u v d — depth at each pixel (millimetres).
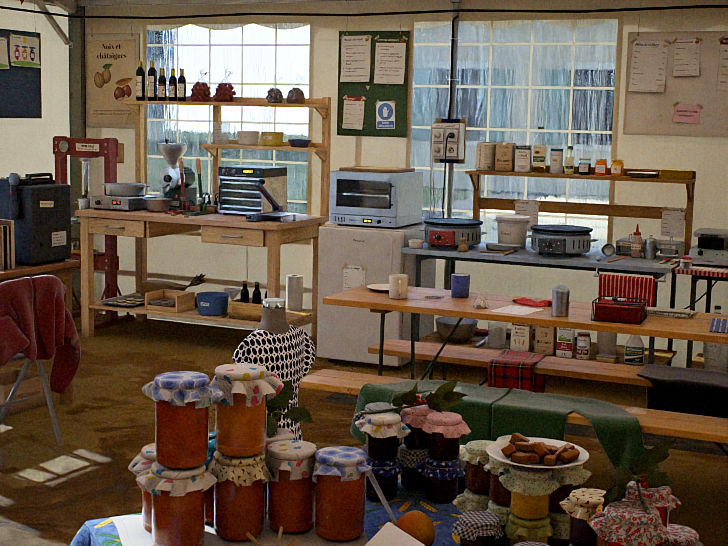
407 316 6990
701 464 5237
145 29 8270
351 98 7642
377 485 2131
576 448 2029
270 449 2140
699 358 6575
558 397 4421
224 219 7300
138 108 8184
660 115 6826
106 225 7607
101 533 2135
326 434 5583
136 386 6456
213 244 8248
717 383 4708
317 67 7742
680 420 4162
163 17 8046
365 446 2422
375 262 6901
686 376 4837
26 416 5786
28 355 4912
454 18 7195
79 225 8642
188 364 7039
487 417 4314
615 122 6963
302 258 7954
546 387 6653
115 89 8415
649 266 6170
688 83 6740
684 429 4043
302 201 7902
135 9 8287
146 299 7630
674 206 6876
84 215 7657
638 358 6355
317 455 2111
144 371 6827
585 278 7150
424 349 5309
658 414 4239
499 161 7015
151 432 5550
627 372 4926
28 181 5738
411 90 7487
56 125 8472
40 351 5036
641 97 6860
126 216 7518
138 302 7850
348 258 6972
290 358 3951
